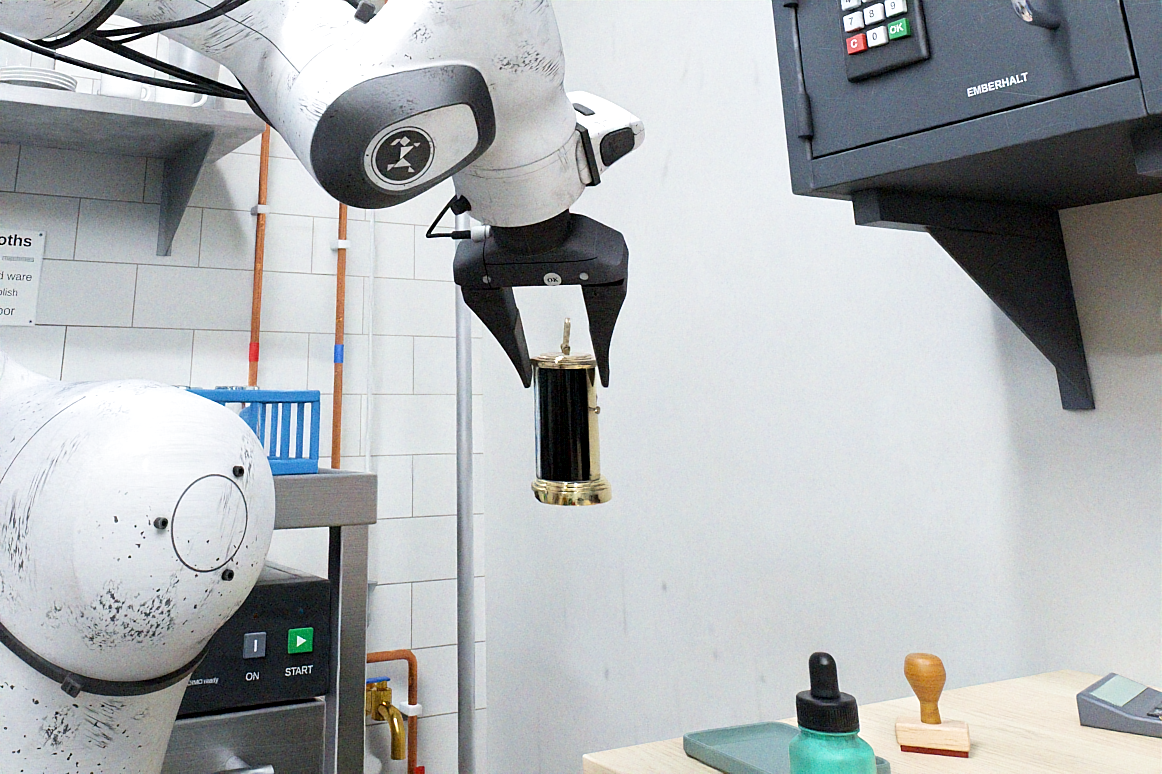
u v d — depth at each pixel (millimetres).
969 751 787
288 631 1154
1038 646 1066
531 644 1771
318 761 1131
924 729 784
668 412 1576
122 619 413
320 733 1140
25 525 428
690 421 1534
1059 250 1099
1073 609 1043
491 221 708
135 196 1824
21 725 425
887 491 1240
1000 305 1033
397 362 1959
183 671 447
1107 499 1032
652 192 1685
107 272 1768
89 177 1798
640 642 1551
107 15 547
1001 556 1113
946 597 1158
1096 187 1001
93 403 460
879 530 1241
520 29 647
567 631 1696
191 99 1701
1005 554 1109
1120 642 1002
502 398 1958
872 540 1247
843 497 1291
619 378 1683
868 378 1287
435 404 1970
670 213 1640
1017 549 1099
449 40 636
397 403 1937
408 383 1958
